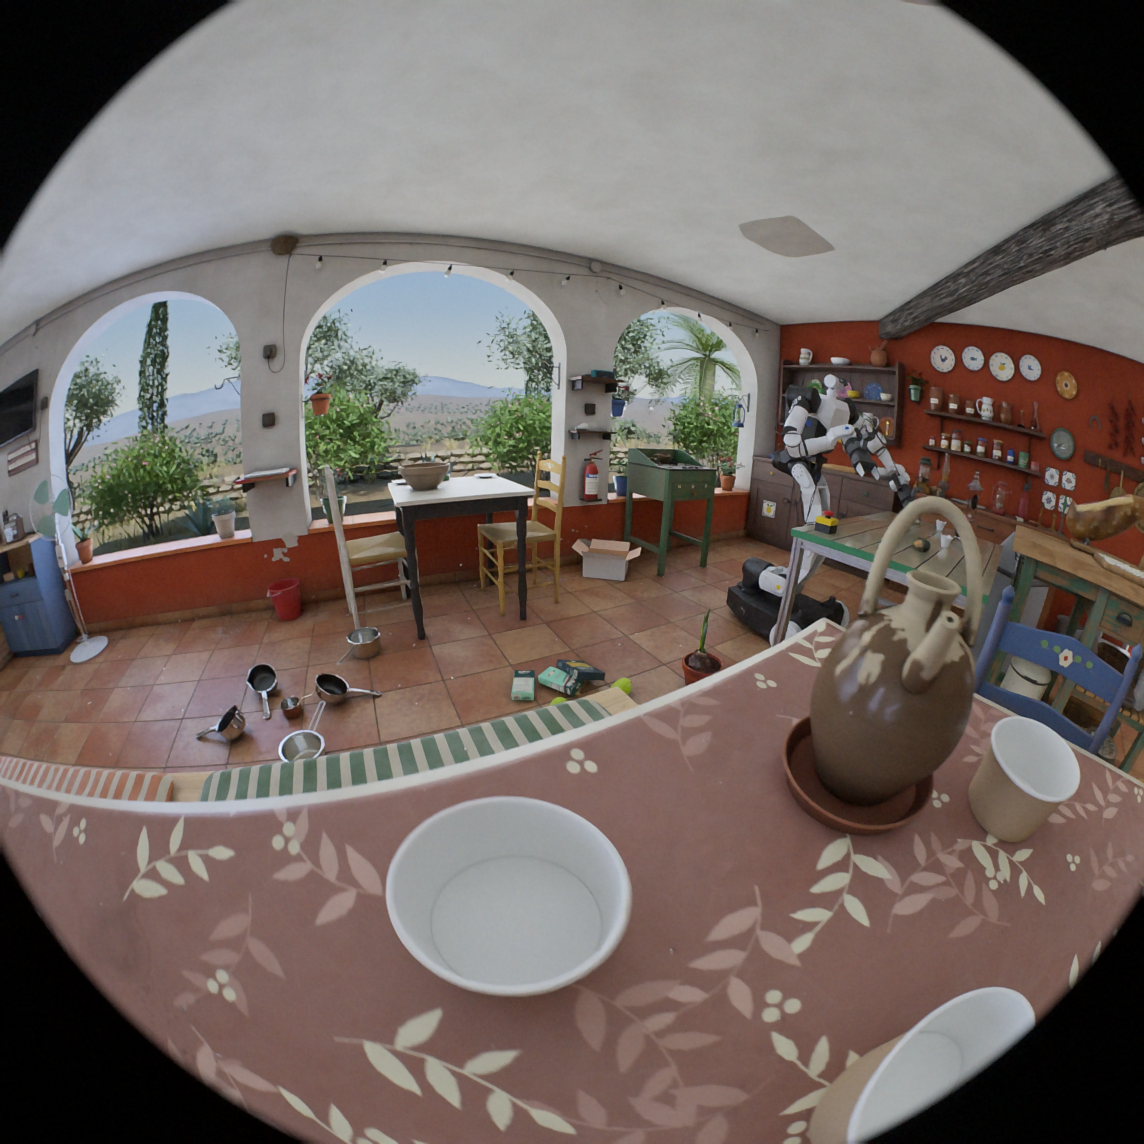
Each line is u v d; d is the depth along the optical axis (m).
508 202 1.674
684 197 1.552
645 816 0.319
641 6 0.326
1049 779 0.185
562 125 1.004
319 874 0.212
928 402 2.522
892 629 0.271
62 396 0.890
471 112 0.866
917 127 0.466
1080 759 0.193
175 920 0.096
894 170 0.791
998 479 2.068
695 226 1.876
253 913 0.150
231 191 0.831
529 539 2.287
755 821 0.303
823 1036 0.086
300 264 1.635
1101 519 0.702
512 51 0.542
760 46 0.407
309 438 5.086
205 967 0.075
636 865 0.268
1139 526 0.816
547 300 2.506
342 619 2.132
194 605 1.834
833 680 0.301
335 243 1.695
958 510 0.278
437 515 1.880
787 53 0.400
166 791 0.397
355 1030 0.092
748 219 1.666
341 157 0.955
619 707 0.919
